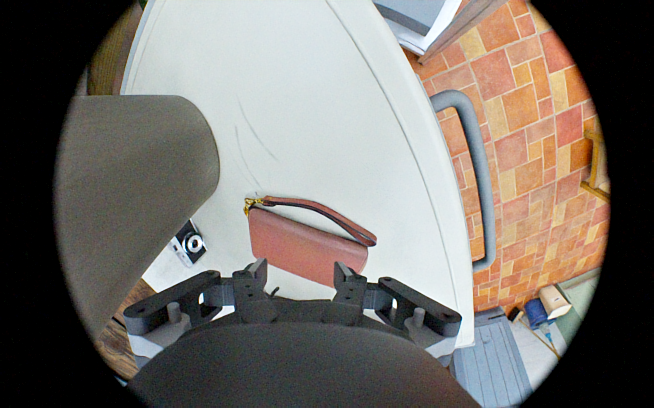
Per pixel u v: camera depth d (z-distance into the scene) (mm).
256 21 119
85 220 65
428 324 61
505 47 510
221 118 179
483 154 150
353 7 101
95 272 68
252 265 116
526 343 1114
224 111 174
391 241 208
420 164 153
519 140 697
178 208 154
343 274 116
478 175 164
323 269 233
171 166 137
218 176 219
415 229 191
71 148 58
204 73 154
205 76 156
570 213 743
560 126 566
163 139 129
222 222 277
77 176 61
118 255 88
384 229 202
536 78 517
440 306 66
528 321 1265
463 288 222
